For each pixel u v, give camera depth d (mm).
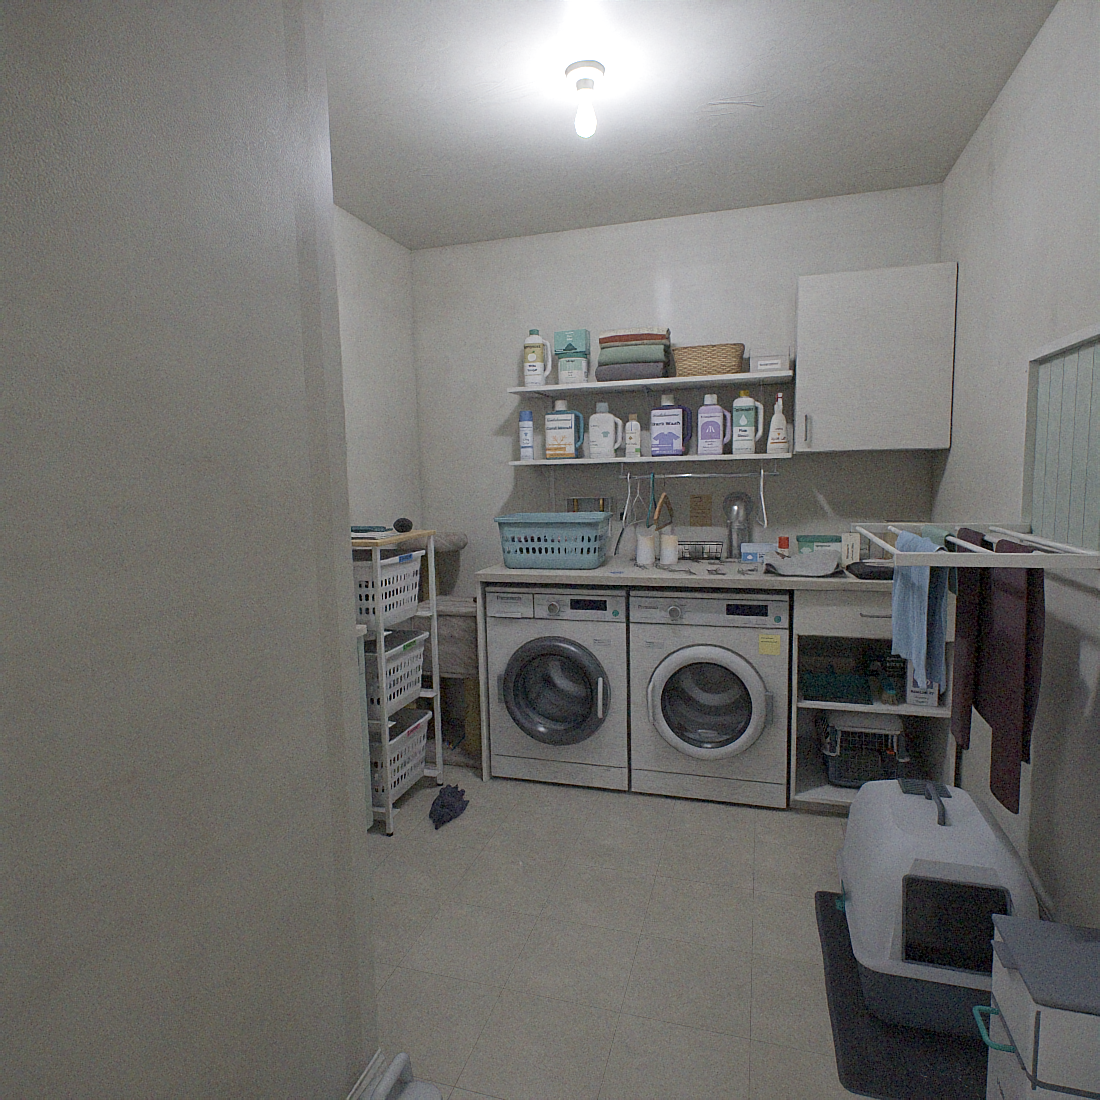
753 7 1748
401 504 3523
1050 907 1739
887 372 2735
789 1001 1755
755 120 2320
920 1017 1648
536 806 2808
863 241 2983
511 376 3505
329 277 1200
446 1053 1623
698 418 3073
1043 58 1842
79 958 770
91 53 773
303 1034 1153
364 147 2445
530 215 3133
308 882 1161
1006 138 2119
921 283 2667
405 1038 1669
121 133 810
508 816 2732
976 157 2419
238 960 1007
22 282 704
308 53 1138
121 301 812
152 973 864
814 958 1906
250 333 1017
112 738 807
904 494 3045
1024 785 1918
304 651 1145
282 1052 1102
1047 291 1799
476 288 3507
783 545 2929
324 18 1751
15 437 699
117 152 805
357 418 3133
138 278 834
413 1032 1686
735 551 3182
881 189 2931
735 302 3159
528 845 2516
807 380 2823
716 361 2970
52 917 740
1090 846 1533
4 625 690
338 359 1228
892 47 1930
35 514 719
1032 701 1430
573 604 2854
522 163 2602
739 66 2004
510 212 3091
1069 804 1639
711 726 3132
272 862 1075
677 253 3208
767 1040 1638
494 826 2657
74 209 756
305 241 1136
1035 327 1876
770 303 3117
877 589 2472
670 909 2132
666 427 3109
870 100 2210
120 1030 821
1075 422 1620
